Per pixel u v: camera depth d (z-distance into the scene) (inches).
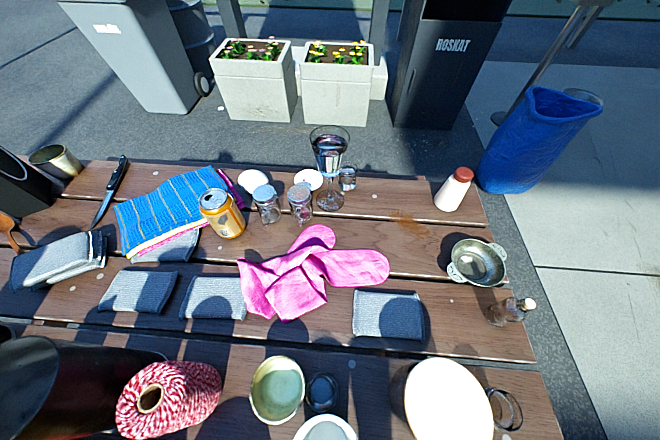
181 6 77.28
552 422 14.39
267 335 16.96
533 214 58.18
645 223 56.94
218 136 74.37
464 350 16.53
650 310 45.49
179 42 72.82
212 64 65.09
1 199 20.74
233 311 17.27
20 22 128.14
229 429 14.09
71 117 79.42
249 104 74.05
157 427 10.53
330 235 21.56
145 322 17.38
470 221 22.70
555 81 96.06
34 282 17.31
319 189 24.84
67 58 104.20
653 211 59.01
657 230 55.84
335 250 20.74
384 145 72.58
